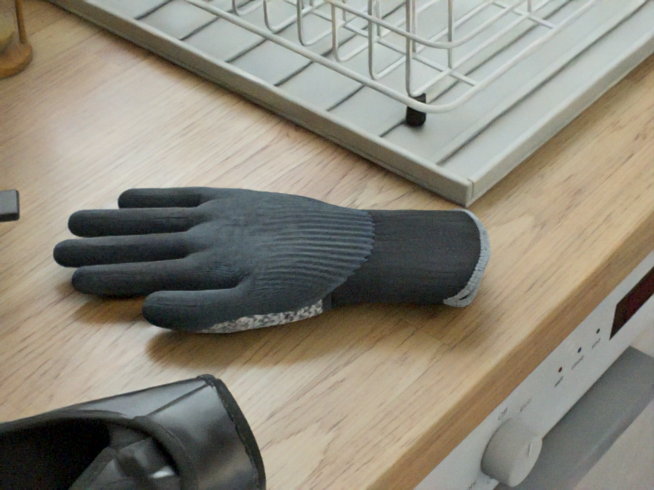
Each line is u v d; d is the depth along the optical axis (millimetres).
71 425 697
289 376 760
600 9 1046
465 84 966
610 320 972
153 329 786
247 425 664
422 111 902
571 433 982
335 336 783
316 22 1025
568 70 981
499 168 882
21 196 875
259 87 941
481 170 869
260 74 973
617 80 975
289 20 979
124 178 890
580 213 867
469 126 923
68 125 933
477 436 862
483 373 762
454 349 776
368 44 903
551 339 820
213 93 962
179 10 1037
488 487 921
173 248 808
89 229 827
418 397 749
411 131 923
